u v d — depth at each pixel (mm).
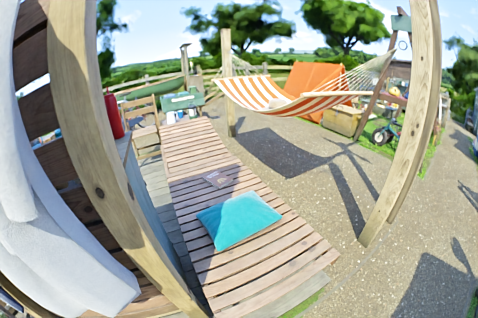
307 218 1362
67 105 170
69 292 160
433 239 879
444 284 508
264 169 2030
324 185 1715
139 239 317
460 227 825
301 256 747
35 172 143
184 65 4887
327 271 937
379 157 2143
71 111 177
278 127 3227
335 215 1354
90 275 208
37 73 150
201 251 797
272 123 3441
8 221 81
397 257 882
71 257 180
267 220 893
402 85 4513
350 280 845
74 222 212
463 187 1261
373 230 957
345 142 2599
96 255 230
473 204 953
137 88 4293
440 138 2813
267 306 784
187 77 4607
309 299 794
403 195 1029
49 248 144
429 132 762
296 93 3904
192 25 14929
